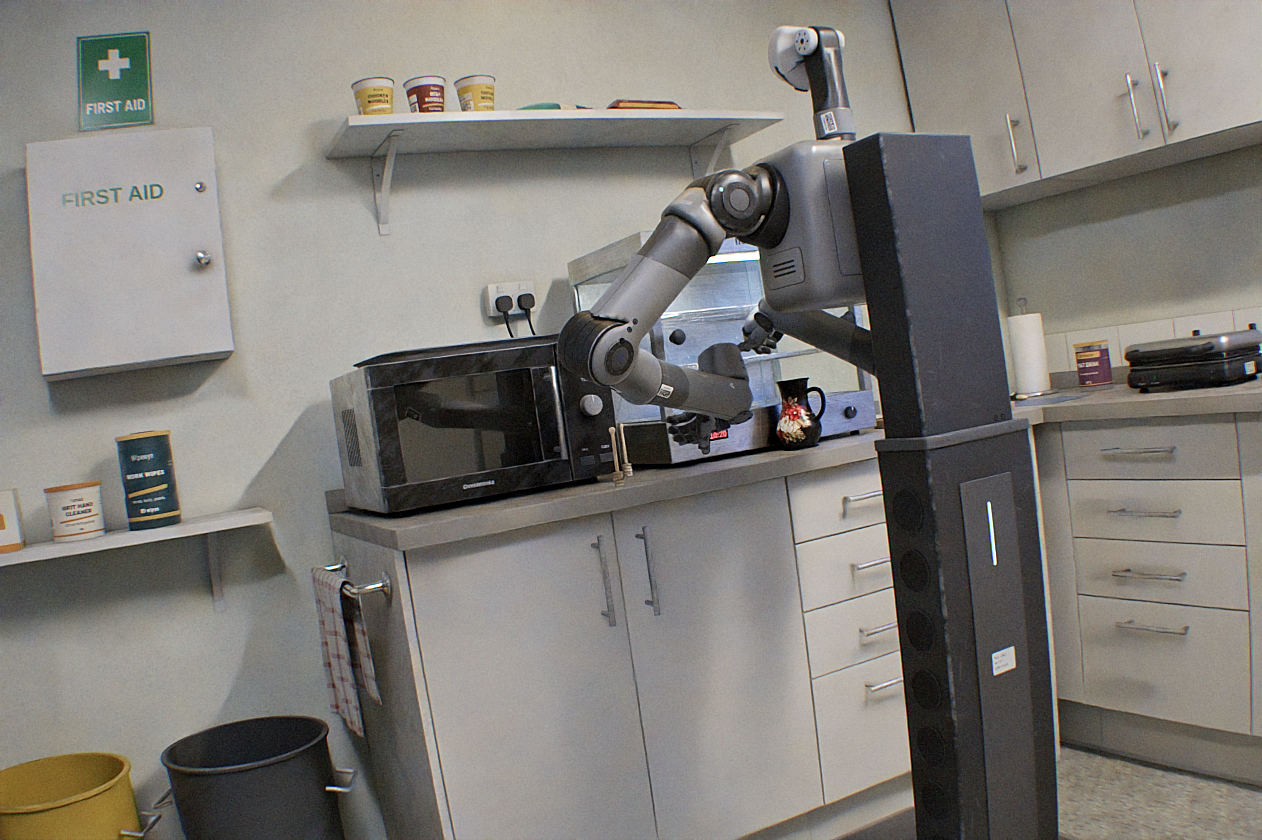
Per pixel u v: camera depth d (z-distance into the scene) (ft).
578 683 6.263
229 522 6.503
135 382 6.922
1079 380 9.102
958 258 4.756
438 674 5.880
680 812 6.538
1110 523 7.642
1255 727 6.538
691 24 9.074
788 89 9.517
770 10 9.476
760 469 6.748
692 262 4.858
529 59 8.359
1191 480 6.920
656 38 8.905
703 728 6.636
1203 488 6.829
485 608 6.025
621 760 6.368
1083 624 7.988
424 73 7.954
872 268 4.776
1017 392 9.726
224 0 7.253
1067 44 8.230
